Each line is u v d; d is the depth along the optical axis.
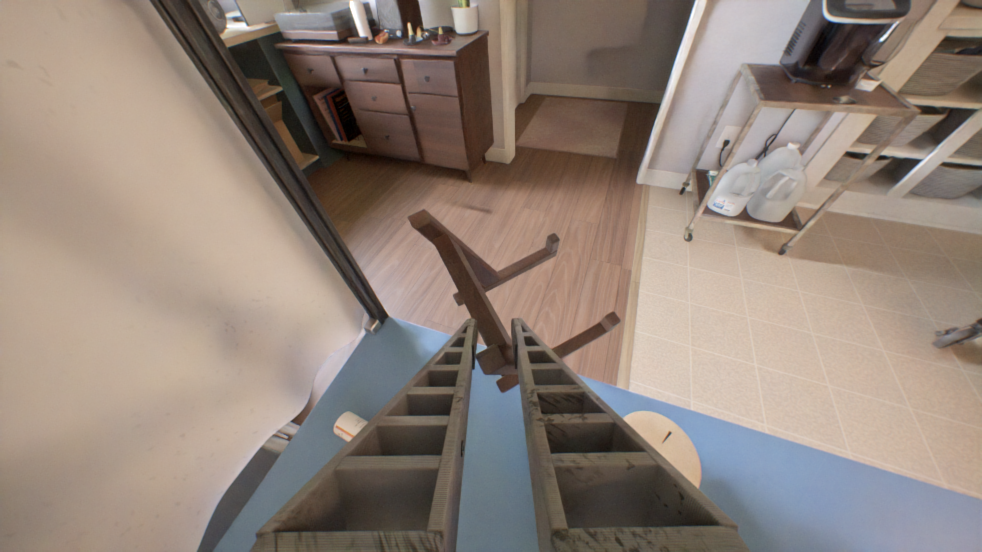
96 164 0.208
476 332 0.136
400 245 1.728
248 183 0.289
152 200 0.238
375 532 0.050
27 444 0.209
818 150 1.517
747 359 1.175
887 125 1.391
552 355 0.108
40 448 0.215
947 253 1.453
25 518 0.211
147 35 0.210
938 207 1.504
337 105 2.035
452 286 1.506
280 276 0.346
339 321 0.443
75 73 0.186
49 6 0.171
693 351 1.210
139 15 0.206
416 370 0.443
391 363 0.453
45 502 0.221
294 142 2.146
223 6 1.931
